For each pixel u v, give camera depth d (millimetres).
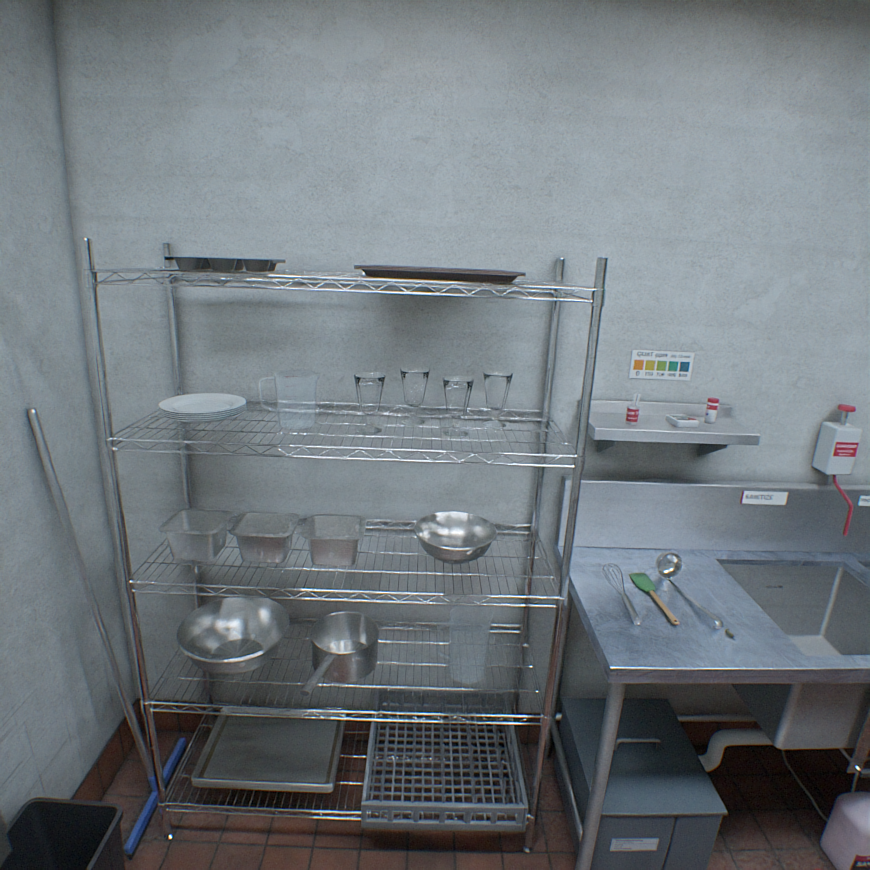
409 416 1720
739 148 1623
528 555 1971
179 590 2029
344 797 1970
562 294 1711
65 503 1599
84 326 1756
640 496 1881
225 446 1874
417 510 1945
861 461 1909
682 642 1448
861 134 1611
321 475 1906
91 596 1673
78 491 1762
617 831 1614
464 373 1811
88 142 1603
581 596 1641
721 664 1368
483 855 1786
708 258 1713
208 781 1773
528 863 1765
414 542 1980
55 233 1591
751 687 1626
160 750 2115
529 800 1813
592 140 1617
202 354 1785
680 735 1873
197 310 1746
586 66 1560
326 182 1644
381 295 1739
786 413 1857
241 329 1764
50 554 1629
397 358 1795
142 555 1988
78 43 1527
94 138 1600
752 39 1539
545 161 1632
